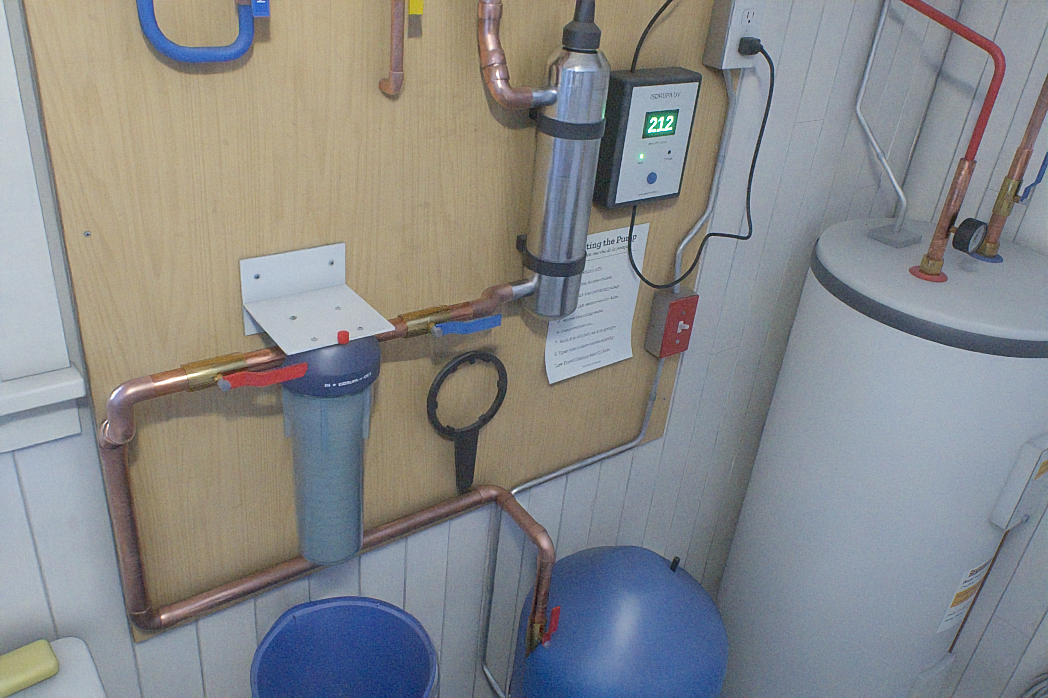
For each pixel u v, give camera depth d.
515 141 1.235
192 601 1.229
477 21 1.112
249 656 1.405
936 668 1.847
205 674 1.364
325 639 1.417
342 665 1.449
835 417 1.613
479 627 1.763
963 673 2.136
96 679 1.106
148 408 1.079
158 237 0.991
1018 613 1.984
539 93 1.120
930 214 1.940
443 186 1.196
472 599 1.701
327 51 1.011
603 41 1.249
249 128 0.997
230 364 0.997
